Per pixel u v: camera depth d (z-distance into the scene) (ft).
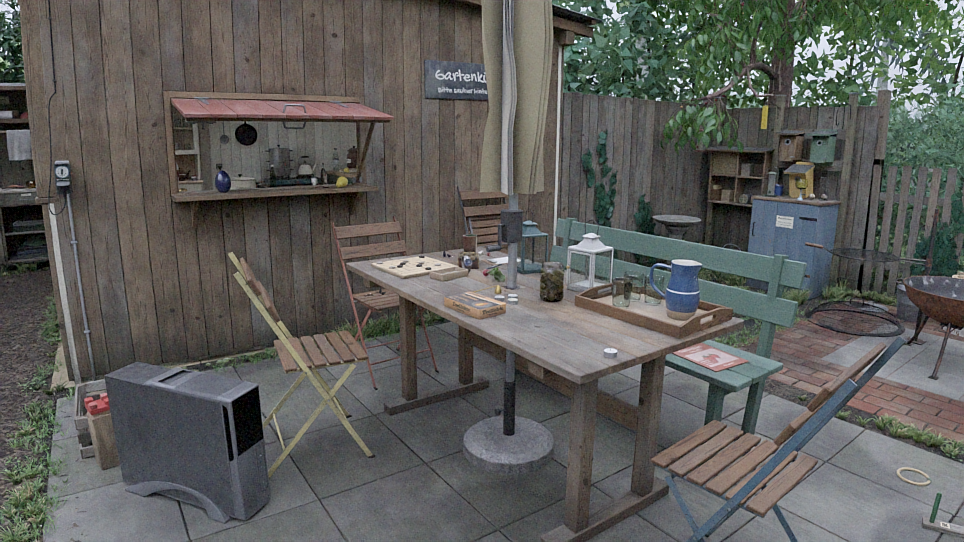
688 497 6.896
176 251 10.356
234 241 10.948
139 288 10.070
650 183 17.934
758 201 16.650
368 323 12.971
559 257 11.036
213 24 10.040
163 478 6.569
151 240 10.064
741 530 6.243
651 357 5.302
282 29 10.768
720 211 19.674
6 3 18.831
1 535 5.599
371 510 6.637
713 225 19.741
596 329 5.918
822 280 16.131
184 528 6.149
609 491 7.050
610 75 20.979
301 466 7.515
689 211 19.410
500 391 9.953
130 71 9.394
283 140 23.607
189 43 9.864
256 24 10.473
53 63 8.673
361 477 7.307
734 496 4.418
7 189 17.694
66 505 6.379
